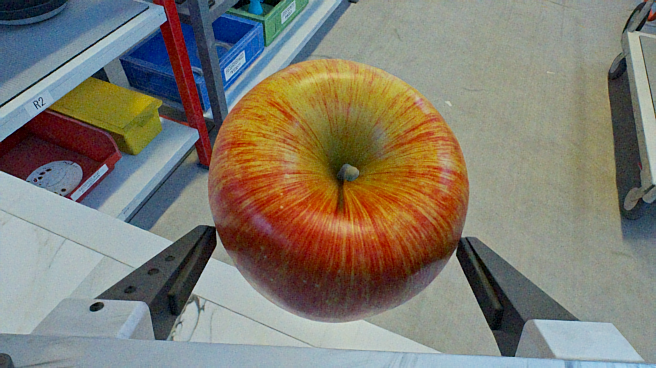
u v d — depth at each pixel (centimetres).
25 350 5.8
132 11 86.8
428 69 176.6
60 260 29.0
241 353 5.9
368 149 10.2
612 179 139.9
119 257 29.7
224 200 9.2
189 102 111.3
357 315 10.0
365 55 180.9
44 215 31.6
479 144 147.6
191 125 118.9
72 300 7.9
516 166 141.4
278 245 8.7
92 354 5.8
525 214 127.9
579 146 149.9
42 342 5.9
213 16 99.7
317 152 10.0
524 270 114.9
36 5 77.1
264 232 8.7
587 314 107.5
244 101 10.0
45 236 30.1
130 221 118.2
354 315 9.9
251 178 8.9
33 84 69.7
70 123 98.1
